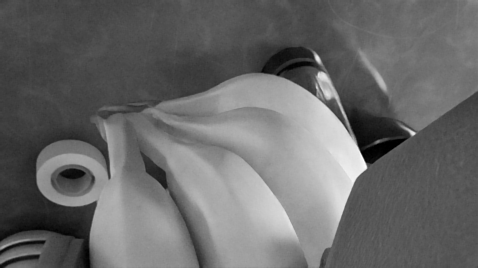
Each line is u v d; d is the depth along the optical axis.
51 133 0.484
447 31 0.527
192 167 0.183
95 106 0.478
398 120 0.542
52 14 0.419
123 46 0.450
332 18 0.485
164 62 0.469
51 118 0.474
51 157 0.479
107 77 0.464
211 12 0.452
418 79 0.555
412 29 0.515
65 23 0.426
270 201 0.187
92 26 0.433
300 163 0.199
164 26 0.449
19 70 0.440
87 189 0.515
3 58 0.431
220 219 0.180
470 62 0.559
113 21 0.435
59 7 0.417
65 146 0.485
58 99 0.465
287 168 0.198
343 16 0.487
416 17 0.508
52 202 0.531
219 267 0.184
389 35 0.512
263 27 0.473
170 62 0.471
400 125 0.528
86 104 0.475
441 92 0.575
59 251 0.166
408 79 0.552
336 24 0.490
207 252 0.185
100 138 0.500
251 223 0.180
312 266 0.217
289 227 0.191
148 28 0.446
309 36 0.491
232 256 0.181
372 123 0.527
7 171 0.496
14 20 0.415
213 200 0.180
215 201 0.180
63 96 0.464
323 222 0.206
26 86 0.450
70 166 0.491
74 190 0.511
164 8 0.439
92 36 0.438
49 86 0.455
